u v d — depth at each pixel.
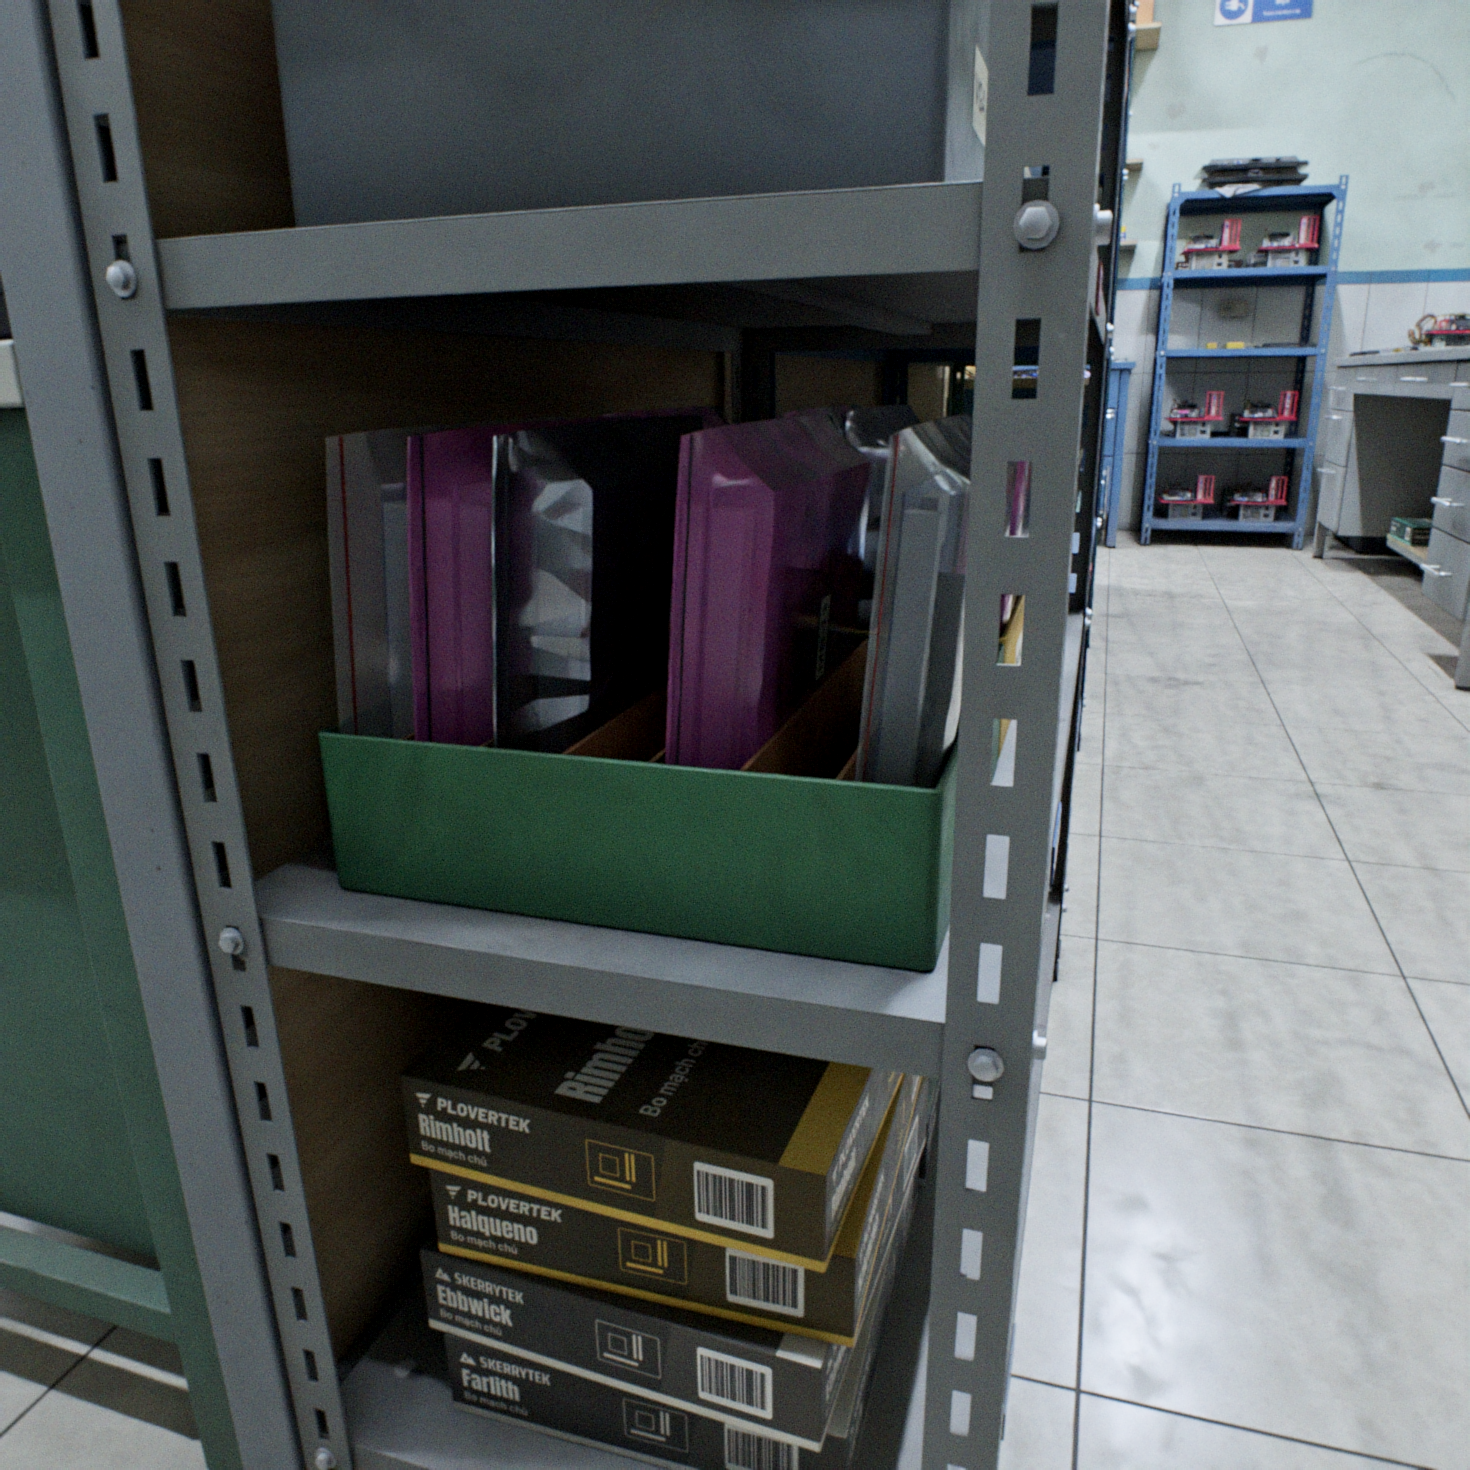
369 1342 0.820
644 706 0.668
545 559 0.575
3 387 0.550
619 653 0.628
